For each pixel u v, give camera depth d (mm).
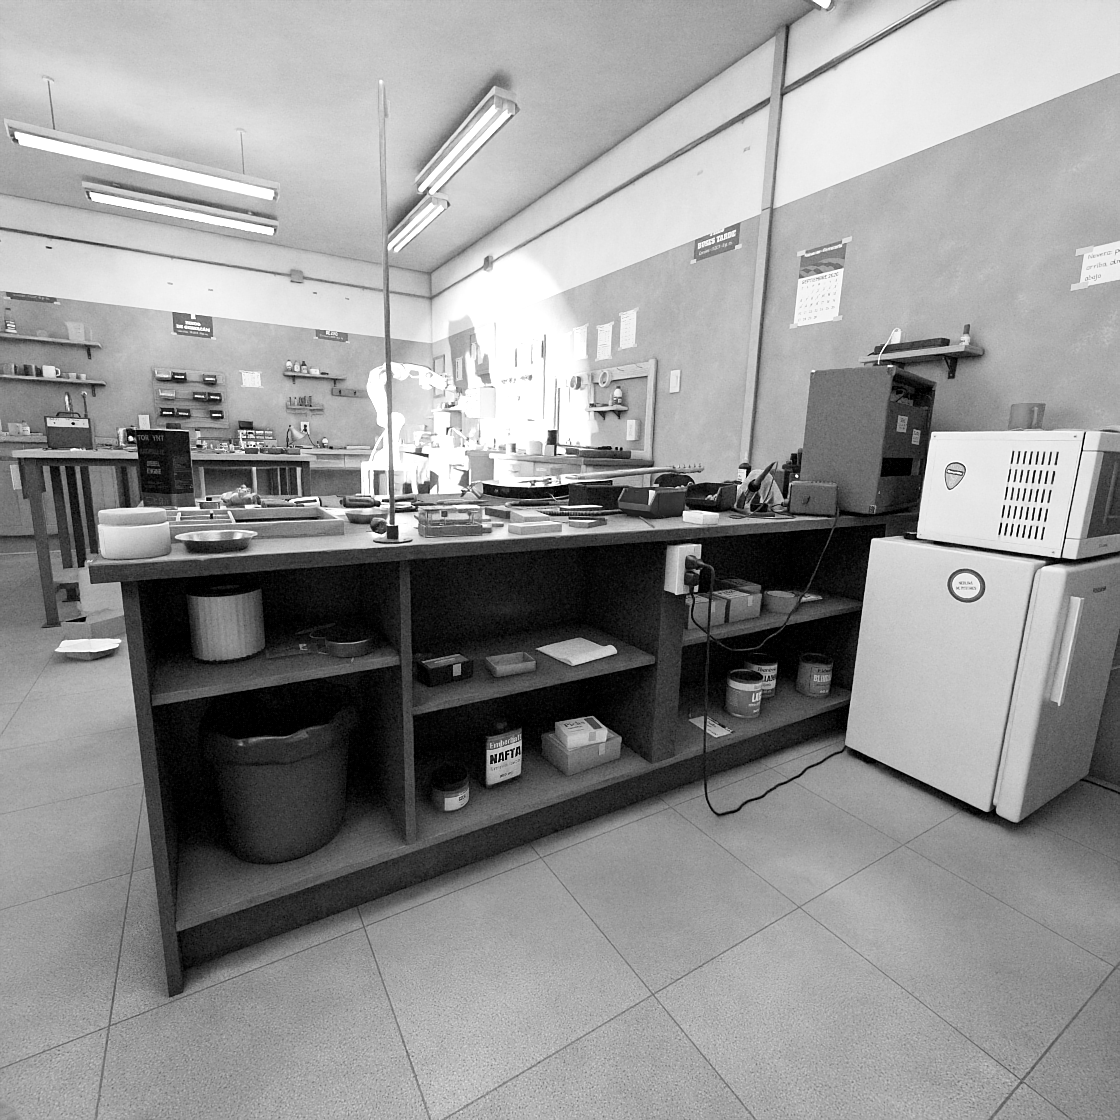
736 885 1293
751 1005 1014
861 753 1883
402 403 6275
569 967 1077
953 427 2041
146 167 3249
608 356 3686
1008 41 1826
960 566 1535
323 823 1157
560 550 1657
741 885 1294
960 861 1392
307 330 5682
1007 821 1551
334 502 1718
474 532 1166
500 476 4077
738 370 2822
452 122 3271
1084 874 1360
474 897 1237
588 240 3773
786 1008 1010
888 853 1412
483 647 1498
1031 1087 894
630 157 3368
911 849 1429
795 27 2434
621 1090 873
